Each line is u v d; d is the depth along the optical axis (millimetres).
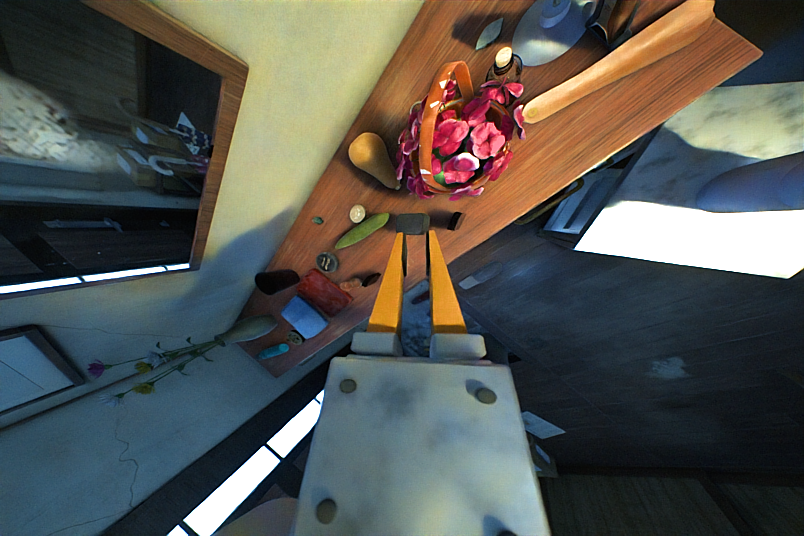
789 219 354
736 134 339
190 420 887
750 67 447
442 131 255
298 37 270
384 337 99
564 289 1121
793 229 356
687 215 397
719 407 1071
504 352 1385
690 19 235
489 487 59
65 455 681
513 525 54
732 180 327
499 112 259
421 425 70
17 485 609
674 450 1254
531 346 1332
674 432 1210
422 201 438
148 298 530
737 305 889
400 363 83
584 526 1302
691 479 1216
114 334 575
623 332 1098
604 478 1441
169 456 793
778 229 363
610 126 294
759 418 1025
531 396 1492
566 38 271
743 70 458
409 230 436
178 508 777
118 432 767
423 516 58
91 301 436
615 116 289
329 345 1521
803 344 861
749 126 332
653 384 1147
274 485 949
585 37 271
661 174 388
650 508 1212
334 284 632
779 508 1007
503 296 1267
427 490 61
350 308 665
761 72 442
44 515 601
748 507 1056
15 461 631
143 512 679
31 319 392
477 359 95
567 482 1541
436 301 111
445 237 451
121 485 699
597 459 1498
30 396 582
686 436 1194
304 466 1050
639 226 429
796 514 971
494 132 249
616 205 429
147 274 440
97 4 169
